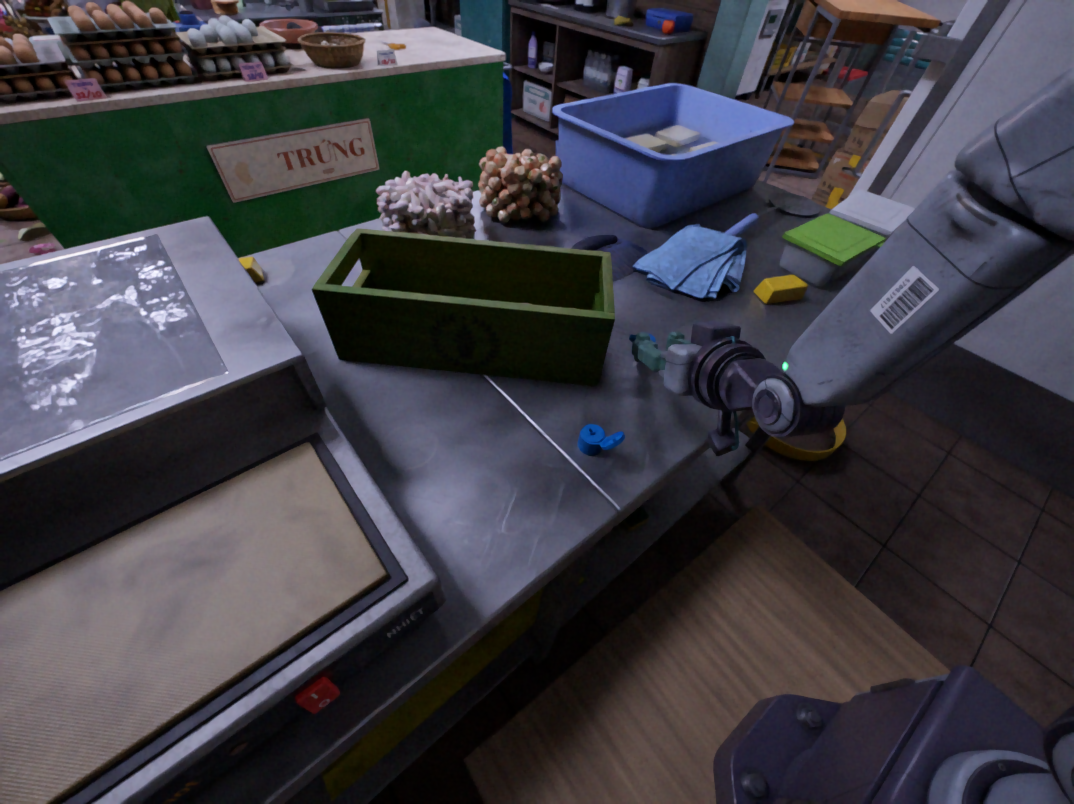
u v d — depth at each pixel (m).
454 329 0.501
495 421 0.506
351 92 1.700
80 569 0.302
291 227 1.867
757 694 0.503
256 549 0.317
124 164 1.425
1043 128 0.169
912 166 1.467
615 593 1.241
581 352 0.509
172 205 1.568
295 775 0.297
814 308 0.687
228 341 0.365
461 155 2.157
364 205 2.006
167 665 0.268
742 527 0.640
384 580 0.313
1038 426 1.514
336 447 0.388
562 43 3.093
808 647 0.538
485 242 0.559
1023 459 1.588
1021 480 1.574
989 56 1.236
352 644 0.290
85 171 1.380
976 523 1.449
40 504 0.339
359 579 0.307
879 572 1.321
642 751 0.463
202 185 1.587
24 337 0.355
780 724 0.447
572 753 0.459
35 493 0.345
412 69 1.785
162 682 0.262
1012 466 1.614
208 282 0.416
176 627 0.282
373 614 0.300
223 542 0.319
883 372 0.249
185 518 0.330
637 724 0.478
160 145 1.452
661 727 0.478
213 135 1.521
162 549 0.314
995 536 1.421
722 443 0.443
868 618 0.564
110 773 0.239
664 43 2.537
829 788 0.338
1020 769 0.276
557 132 3.439
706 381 0.389
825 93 3.152
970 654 1.183
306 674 0.277
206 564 0.309
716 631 0.545
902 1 2.934
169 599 0.292
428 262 0.582
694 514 1.417
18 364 0.336
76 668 0.265
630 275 0.722
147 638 0.277
